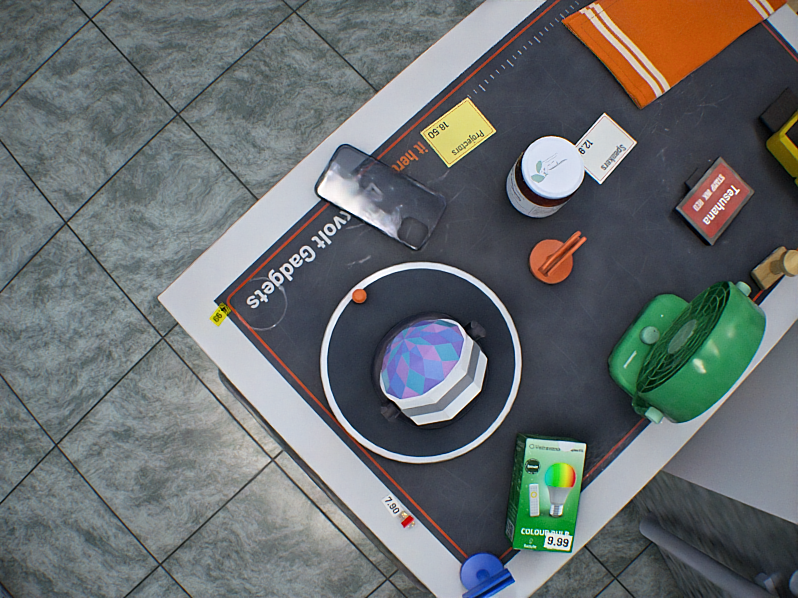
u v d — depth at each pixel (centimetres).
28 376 151.1
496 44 91.7
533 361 89.1
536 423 88.7
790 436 93.8
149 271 152.4
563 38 91.8
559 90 91.3
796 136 85.7
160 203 153.4
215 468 149.8
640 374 82.0
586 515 87.9
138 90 155.0
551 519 81.2
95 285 152.3
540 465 81.6
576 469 81.5
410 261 90.0
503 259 89.9
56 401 150.7
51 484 149.5
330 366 86.4
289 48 155.5
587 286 89.7
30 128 154.7
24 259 152.7
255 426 150.3
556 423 88.7
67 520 149.0
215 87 155.0
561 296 89.6
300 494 149.4
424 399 71.8
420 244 90.1
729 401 126.1
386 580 148.2
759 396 118.1
